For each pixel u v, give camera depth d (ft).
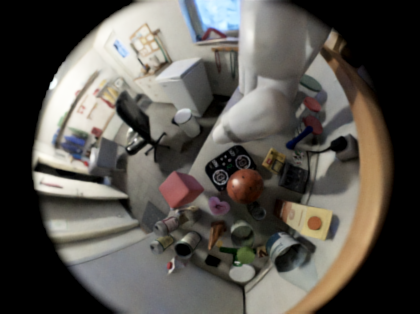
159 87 4.614
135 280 0.432
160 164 5.140
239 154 1.187
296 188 0.994
